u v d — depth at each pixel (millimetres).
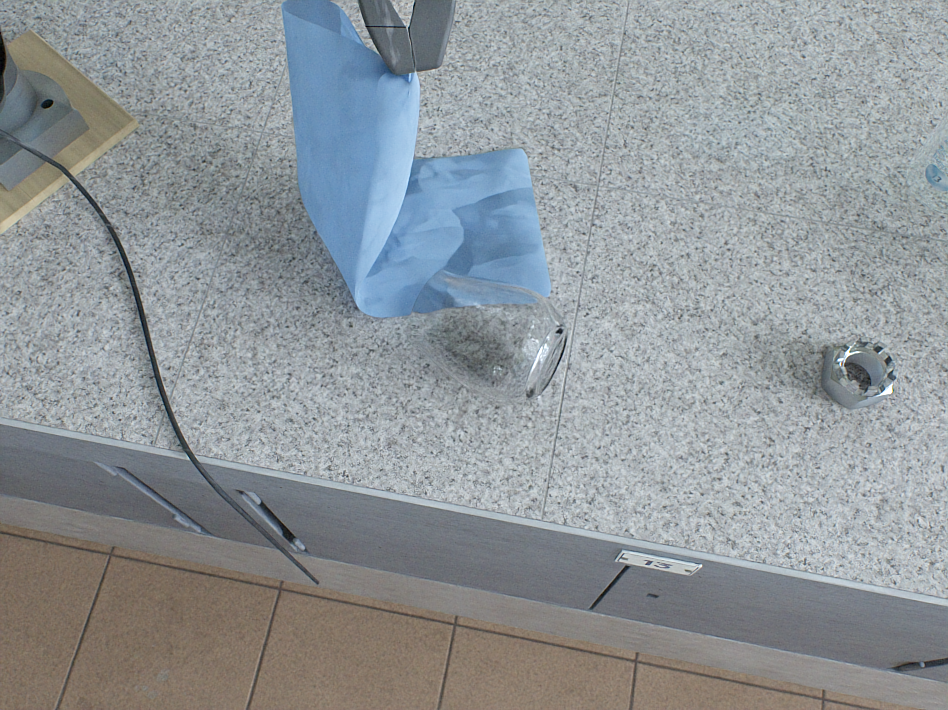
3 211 754
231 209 765
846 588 648
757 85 811
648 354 710
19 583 1512
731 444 681
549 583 1025
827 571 643
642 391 698
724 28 837
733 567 657
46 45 823
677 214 759
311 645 1469
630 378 702
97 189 774
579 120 798
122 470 935
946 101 802
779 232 752
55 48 834
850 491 666
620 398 696
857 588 640
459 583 1158
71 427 690
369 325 722
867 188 768
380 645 1469
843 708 1426
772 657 1220
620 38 833
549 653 1461
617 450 680
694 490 667
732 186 770
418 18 552
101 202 769
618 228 755
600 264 741
